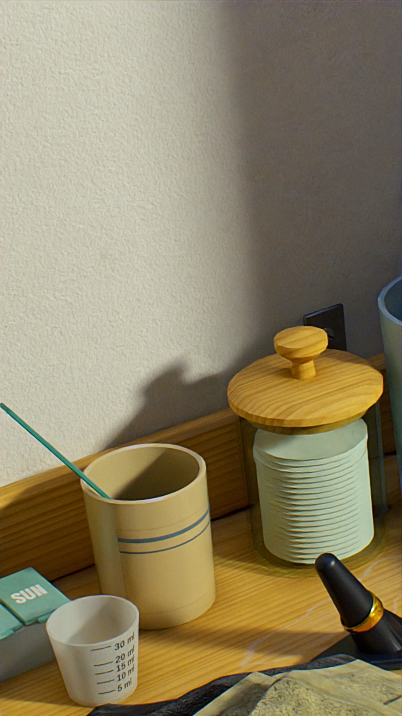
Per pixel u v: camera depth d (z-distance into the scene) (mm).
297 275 1037
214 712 780
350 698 780
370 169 1040
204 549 945
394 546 997
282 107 1001
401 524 1016
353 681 832
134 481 974
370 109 1029
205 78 972
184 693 897
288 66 995
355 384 955
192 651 928
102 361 991
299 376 964
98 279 976
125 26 941
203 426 1018
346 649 906
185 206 989
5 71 917
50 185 946
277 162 1009
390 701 817
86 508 940
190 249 998
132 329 995
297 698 771
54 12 920
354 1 1004
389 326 970
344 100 1019
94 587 990
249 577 983
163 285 996
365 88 1023
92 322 981
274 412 942
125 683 892
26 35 917
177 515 925
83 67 937
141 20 945
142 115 961
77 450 1000
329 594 888
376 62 1022
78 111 942
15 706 901
